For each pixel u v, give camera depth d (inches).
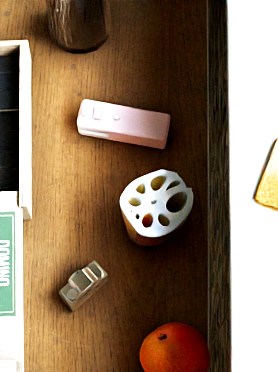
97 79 43.84
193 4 45.35
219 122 55.00
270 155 35.08
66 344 39.44
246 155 35.07
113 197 41.79
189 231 41.28
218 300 52.59
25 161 40.23
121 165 42.33
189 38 44.68
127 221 38.58
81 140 42.74
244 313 32.95
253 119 35.59
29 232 41.16
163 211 38.33
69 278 39.55
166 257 40.85
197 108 43.38
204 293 40.30
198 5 45.33
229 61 36.48
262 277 33.42
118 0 45.37
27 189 39.85
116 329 39.70
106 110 42.02
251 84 36.11
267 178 34.50
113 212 41.54
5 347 37.54
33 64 44.08
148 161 42.42
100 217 41.45
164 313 39.97
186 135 42.89
